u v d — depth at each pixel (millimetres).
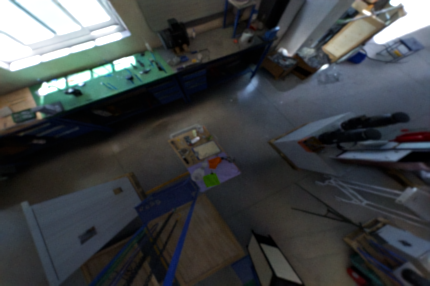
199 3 1142
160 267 1467
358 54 2354
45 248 728
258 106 2134
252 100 2162
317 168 1390
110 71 1273
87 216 1005
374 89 2268
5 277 645
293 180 1824
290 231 1652
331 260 1576
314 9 1595
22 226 705
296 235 1641
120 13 991
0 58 1000
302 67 2101
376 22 1713
